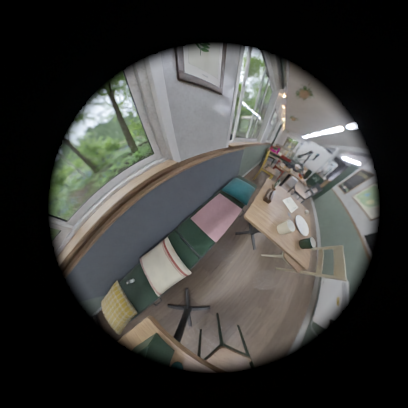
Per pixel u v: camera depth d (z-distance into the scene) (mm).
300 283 563
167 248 475
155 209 405
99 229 152
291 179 1831
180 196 527
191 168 456
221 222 707
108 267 198
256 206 483
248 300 565
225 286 691
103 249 171
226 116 346
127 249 317
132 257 371
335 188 821
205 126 327
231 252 948
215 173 697
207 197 850
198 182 593
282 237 365
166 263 402
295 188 1229
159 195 382
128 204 243
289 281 630
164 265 390
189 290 635
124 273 327
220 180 852
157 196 374
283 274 713
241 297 597
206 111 250
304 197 1101
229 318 430
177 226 698
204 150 470
